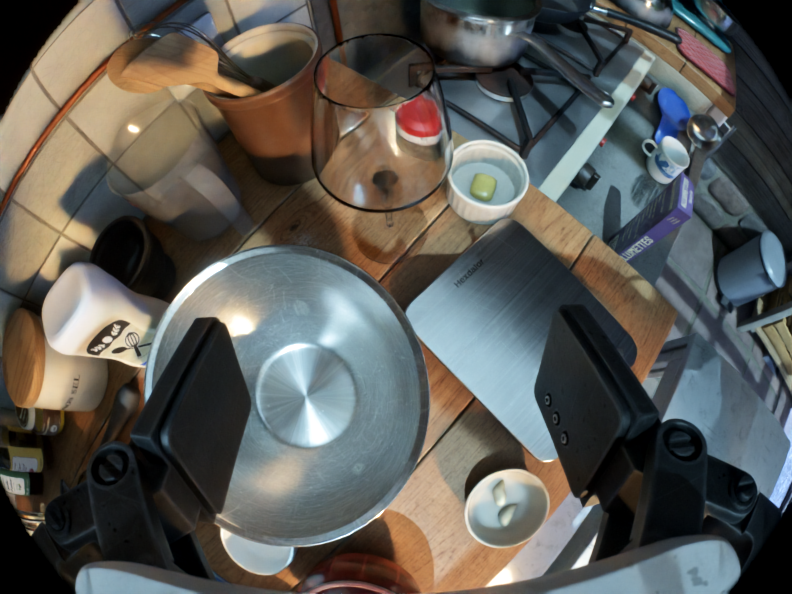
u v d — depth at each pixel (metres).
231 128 0.342
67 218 0.318
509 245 0.398
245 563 0.306
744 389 0.397
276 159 0.383
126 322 0.261
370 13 0.491
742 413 0.388
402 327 0.284
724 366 0.408
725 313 1.289
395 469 0.276
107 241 0.351
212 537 0.340
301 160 0.398
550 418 0.091
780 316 0.964
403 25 0.573
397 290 0.406
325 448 0.363
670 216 0.339
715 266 1.335
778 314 0.971
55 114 0.218
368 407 0.364
